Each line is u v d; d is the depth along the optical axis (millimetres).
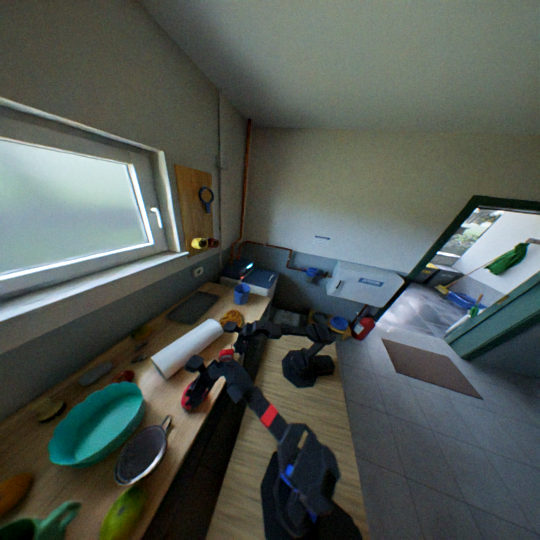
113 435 479
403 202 1193
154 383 616
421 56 526
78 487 394
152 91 570
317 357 885
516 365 1569
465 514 796
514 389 1441
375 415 1137
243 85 775
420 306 2576
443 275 3204
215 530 421
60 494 383
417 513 783
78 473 412
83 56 411
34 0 332
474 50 488
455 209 1127
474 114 777
